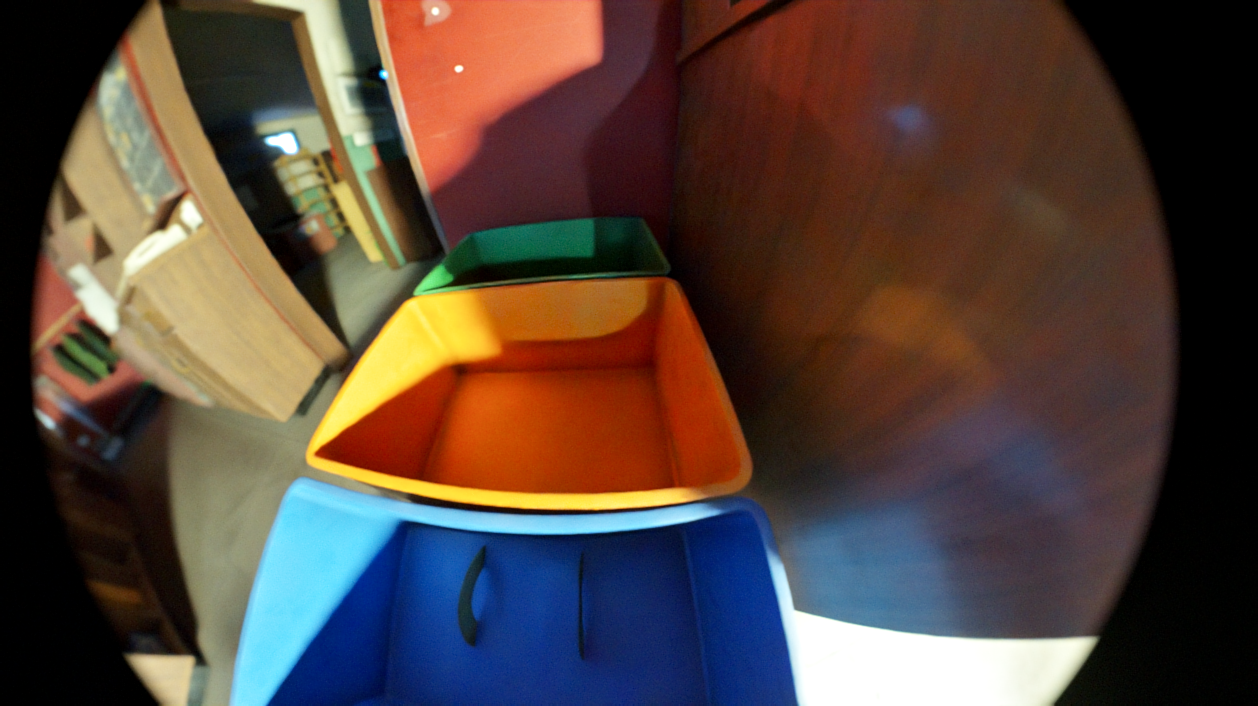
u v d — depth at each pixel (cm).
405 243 166.8
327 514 14.7
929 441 7.1
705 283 38.1
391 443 26.3
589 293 33.5
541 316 36.2
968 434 5.1
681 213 45.5
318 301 153.0
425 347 35.8
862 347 12.0
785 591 9.0
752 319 25.7
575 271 61.5
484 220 51.4
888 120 6.7
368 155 119.4
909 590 5.4
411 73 26.3
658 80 32.7
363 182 121.4
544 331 38.5
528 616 19.6
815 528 14.3
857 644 23.1
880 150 8.0
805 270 16.8
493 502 14.0
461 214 49.6
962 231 5.0
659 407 40.1
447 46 24.4
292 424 69.6
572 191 48.5
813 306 16.4
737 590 13.1
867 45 5.4
